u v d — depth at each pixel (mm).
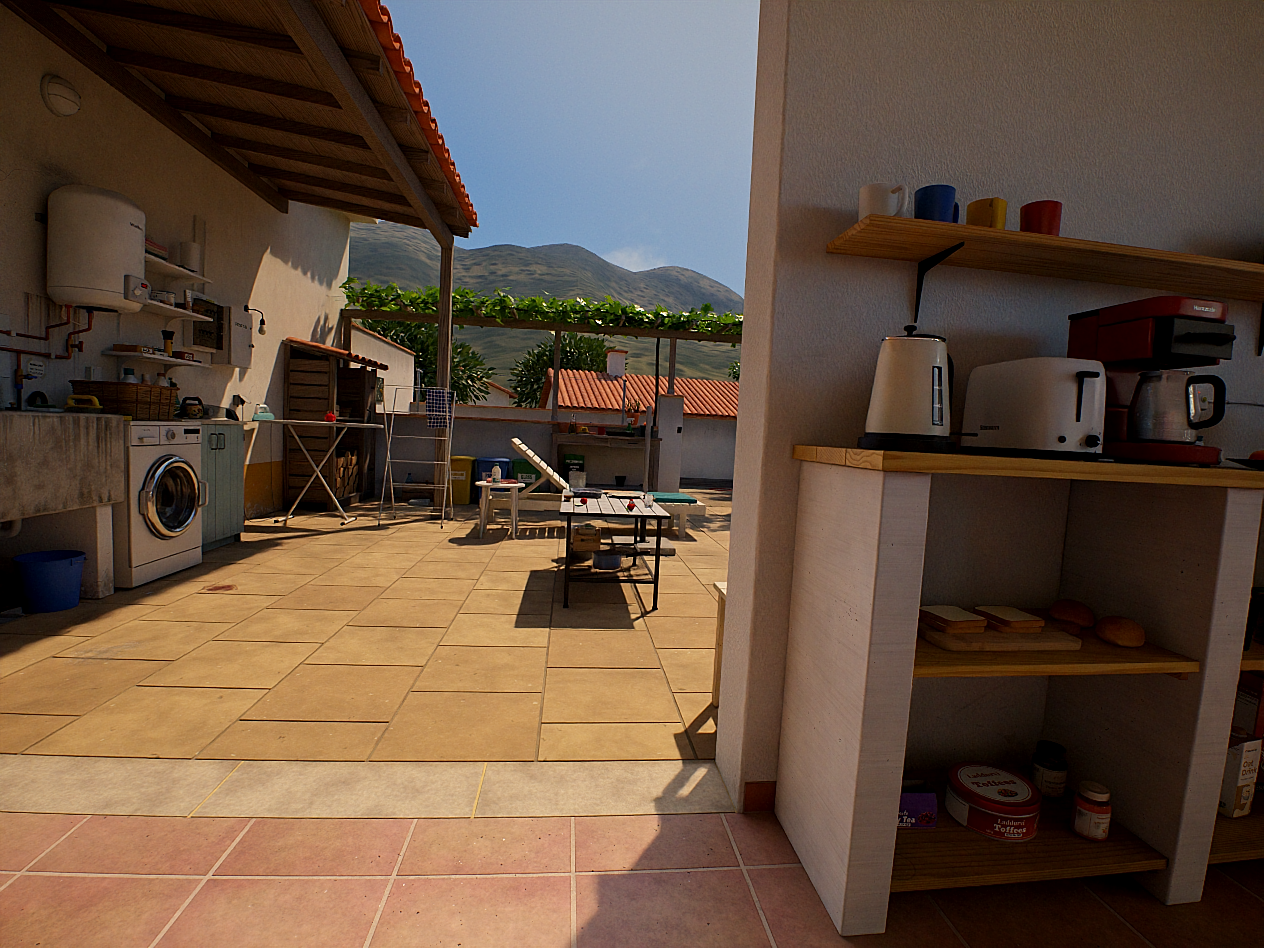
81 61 3109
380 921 1082
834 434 1424
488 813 1421
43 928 992
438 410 5618
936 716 1515
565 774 1606
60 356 3111
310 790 1462
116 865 1158
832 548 1223
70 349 3173
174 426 3247
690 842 1355
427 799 1460
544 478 5315
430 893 1159
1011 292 1447
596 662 2408
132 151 3580
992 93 1403
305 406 5801
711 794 1547
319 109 3705
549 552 4512
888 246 1311
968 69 1391
